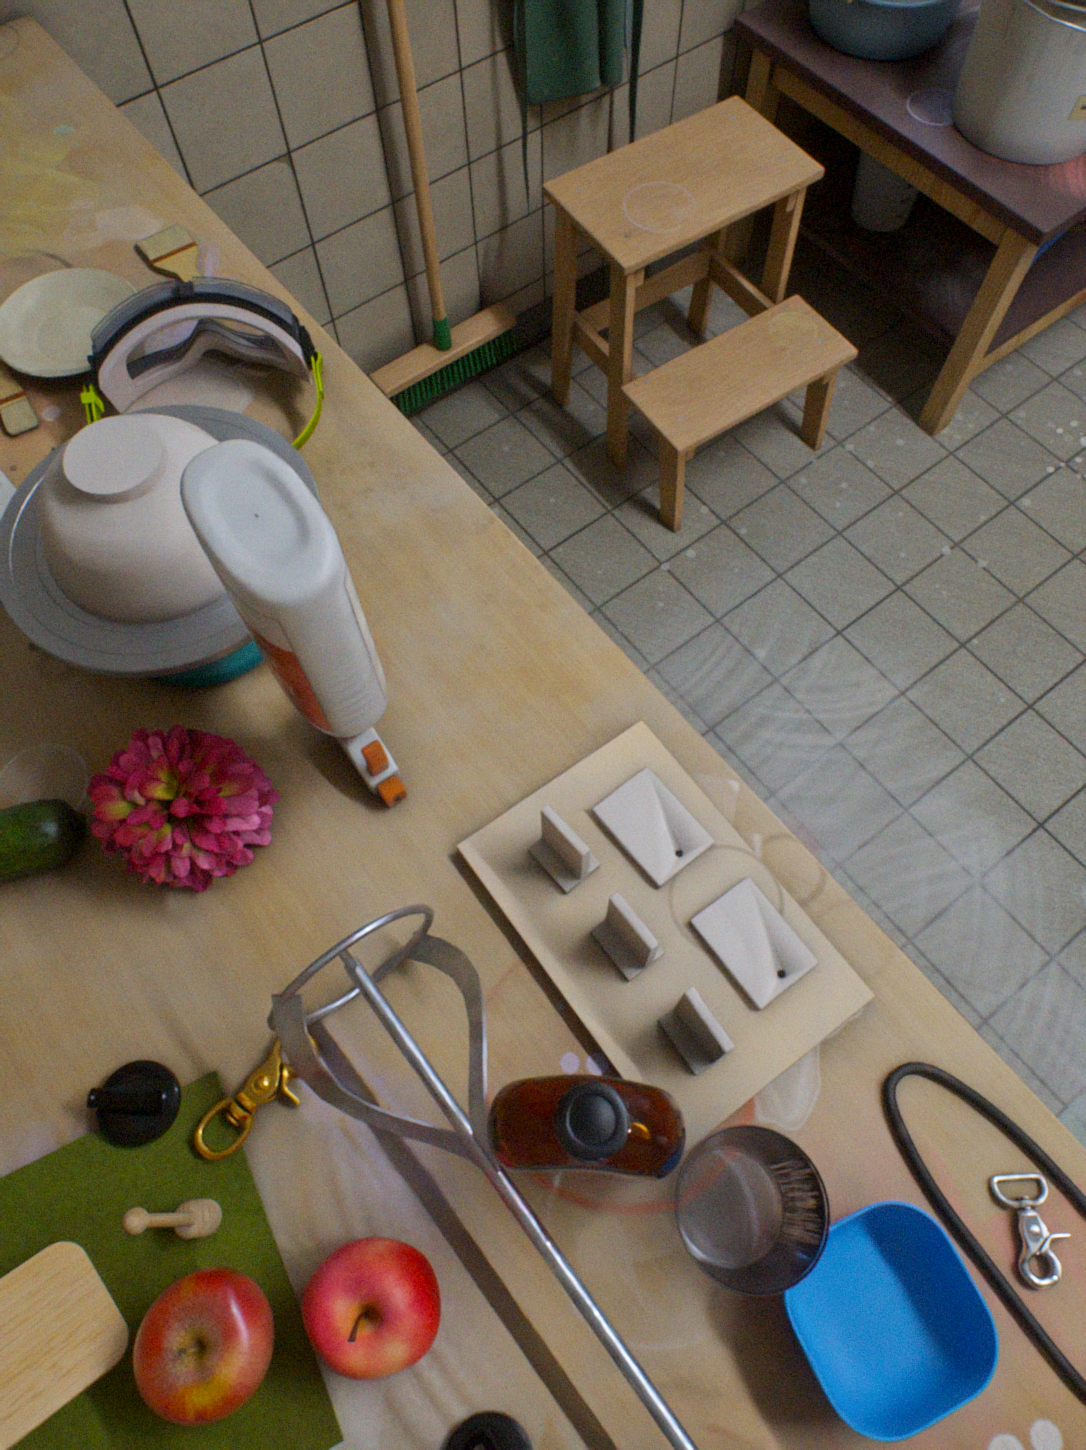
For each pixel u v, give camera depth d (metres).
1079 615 1.803
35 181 0.980
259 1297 0.529
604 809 0.677
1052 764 1.680
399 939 0.659
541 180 1.770
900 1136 0.600
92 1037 0.634
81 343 0.878
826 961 0.639
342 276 1.648
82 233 0.948
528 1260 0.579
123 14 1.169
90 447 0.608
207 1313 0.512
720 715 1.724
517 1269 0.577
